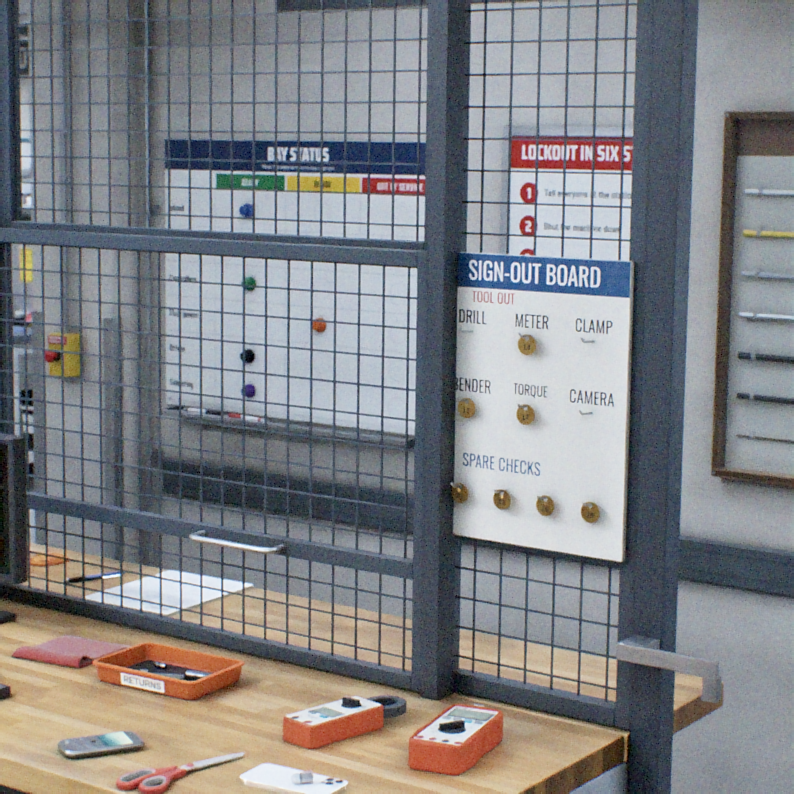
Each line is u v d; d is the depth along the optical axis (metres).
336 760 2.594
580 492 2.728
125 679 2.923
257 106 5.066
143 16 5.243
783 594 4.247
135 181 5.356
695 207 4.302
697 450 4.367
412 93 4.750
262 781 2.484
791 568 4.226
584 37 4.430
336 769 2.557
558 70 4.483
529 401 2.765
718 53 4.225
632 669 2.714
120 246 3.205
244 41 5.069
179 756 2.603
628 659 2.645
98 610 3.337
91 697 2.874
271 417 5.157
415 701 2.876
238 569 5.294
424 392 2.846
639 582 2.690
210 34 3.105
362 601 5.031
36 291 5.510
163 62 5.258
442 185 2.770
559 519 2.756
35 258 5.498
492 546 4.725
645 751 2.715
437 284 2.795
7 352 3.428
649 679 2.698
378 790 2.476
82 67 5.294
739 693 4.370
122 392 5.391
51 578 3.655
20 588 3.460
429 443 2.836
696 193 4.297
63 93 5.310
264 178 5.063
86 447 5.453
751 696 4.351
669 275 2.607
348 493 4.987
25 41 10.220
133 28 5.291
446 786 2.495
